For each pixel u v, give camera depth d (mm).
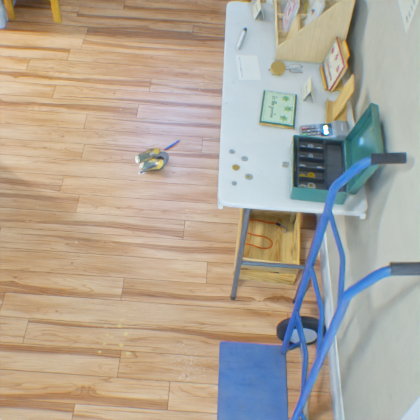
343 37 2382
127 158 3113
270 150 2141
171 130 3261
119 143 3180
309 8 2451
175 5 4033
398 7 1898
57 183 2982
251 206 1983
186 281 2654
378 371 1841
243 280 2671
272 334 2508
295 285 2667
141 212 2890
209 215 2898
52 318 2508
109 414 2264
